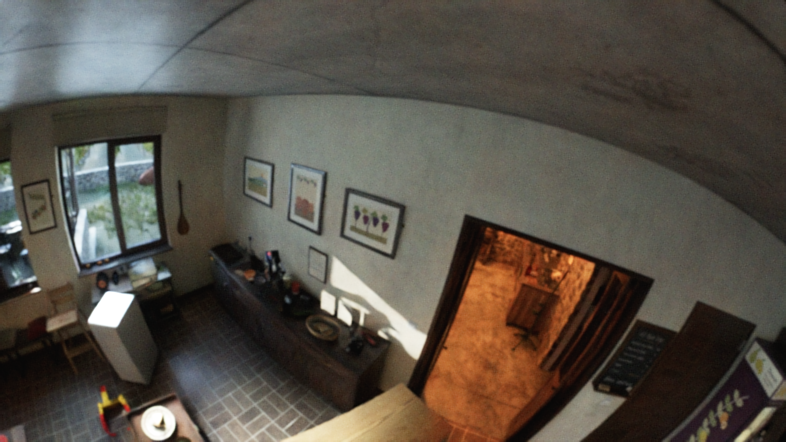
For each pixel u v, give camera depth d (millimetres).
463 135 1466
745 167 204
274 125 2317
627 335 1067
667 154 628
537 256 4475
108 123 1465
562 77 494
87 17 155
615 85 386
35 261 821
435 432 1169
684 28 100
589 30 249
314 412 1955
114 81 812
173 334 2234
